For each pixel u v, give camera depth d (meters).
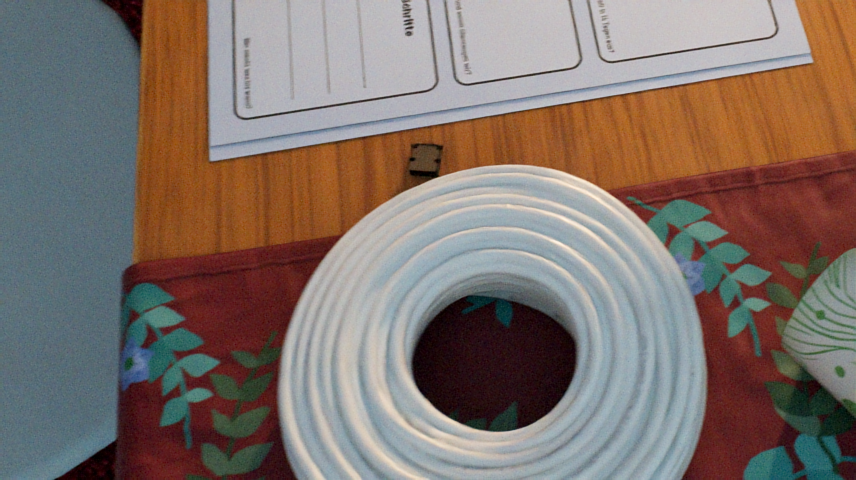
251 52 0.610
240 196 0.568
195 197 0.568
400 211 0.502
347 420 0.450
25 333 0.835
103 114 0.925
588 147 0.579
